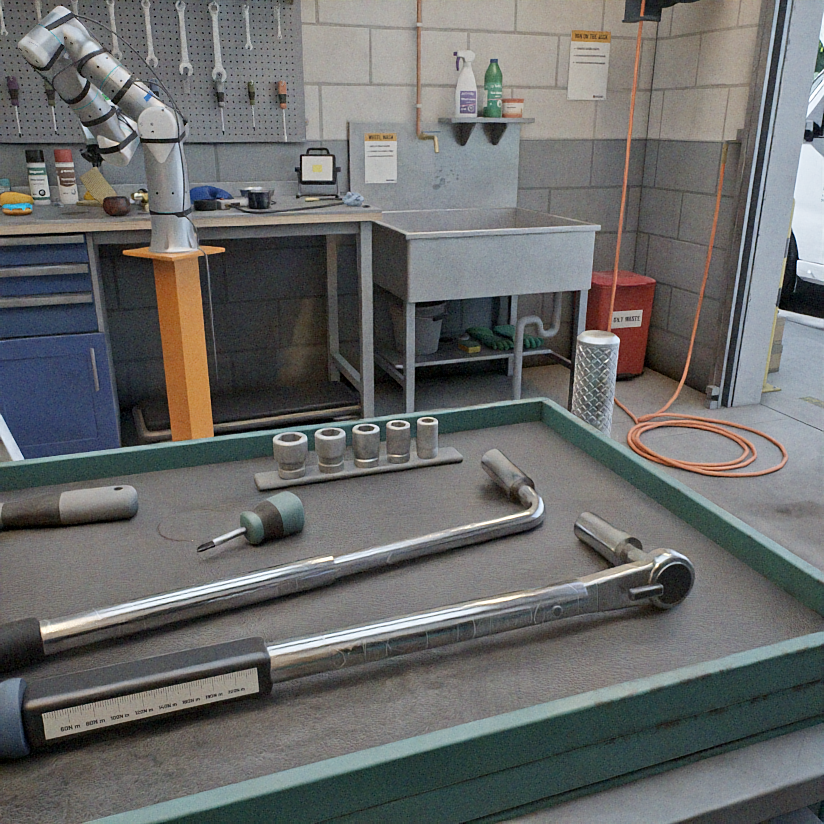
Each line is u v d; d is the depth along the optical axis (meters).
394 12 3.361
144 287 3.380
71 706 0.433
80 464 0.770
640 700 0.456
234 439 0.815
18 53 2.940
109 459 0.778
